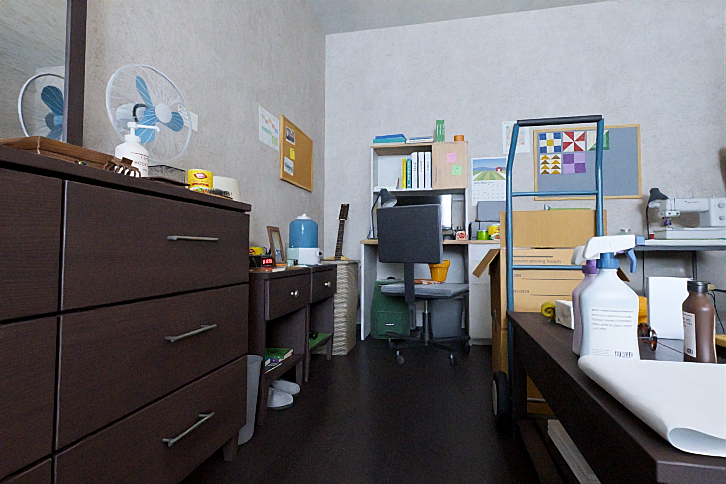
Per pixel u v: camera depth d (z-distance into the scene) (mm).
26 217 573
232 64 1982
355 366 2112
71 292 641
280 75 2563
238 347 1156
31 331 579
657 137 2950
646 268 2929
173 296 885
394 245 2140
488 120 3213
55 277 615
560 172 3060
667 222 2826
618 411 497
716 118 2874
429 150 3180
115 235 727
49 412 605
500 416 1330
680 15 2951
